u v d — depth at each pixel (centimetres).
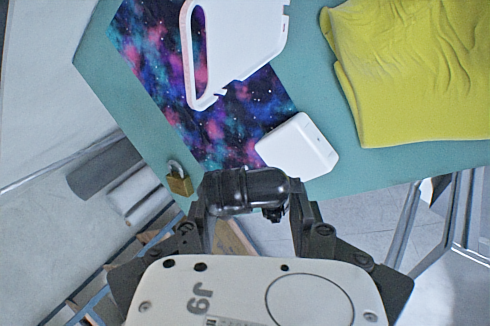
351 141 34.1
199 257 13.8
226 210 17.2
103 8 46.8
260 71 36.2
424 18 22.0
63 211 190.2
